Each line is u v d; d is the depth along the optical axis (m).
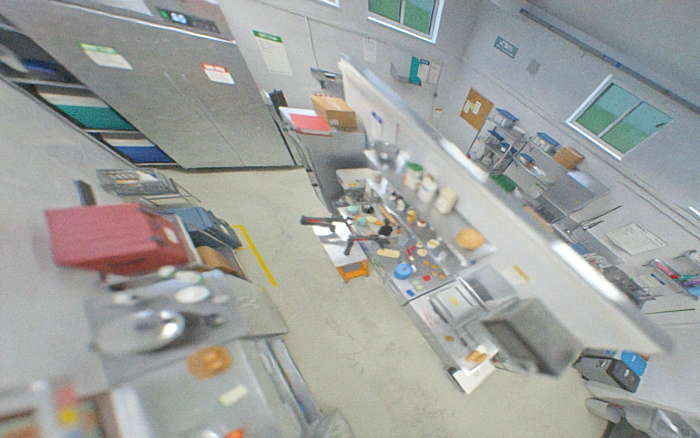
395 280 1.931
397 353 2.338
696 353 2.546
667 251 2.750
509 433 2.263
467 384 2.130
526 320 1.142
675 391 2.210
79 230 1.188
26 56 1.785
